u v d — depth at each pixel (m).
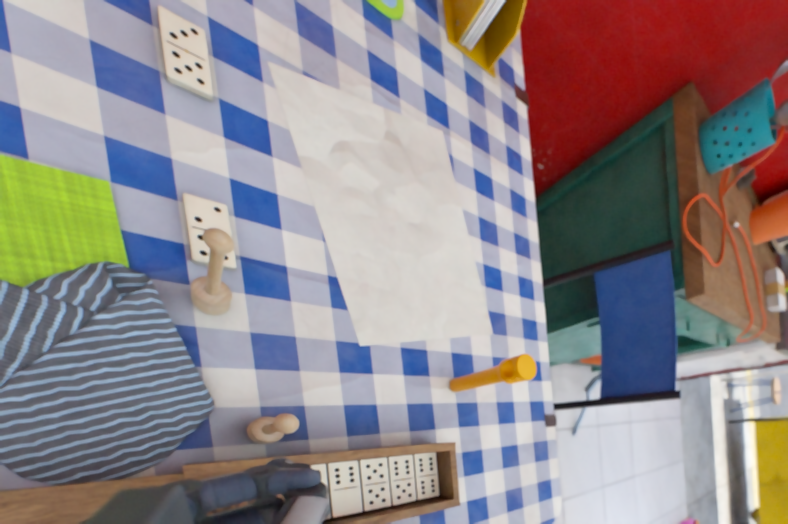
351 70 0.334
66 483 0.208
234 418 0.266
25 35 0.204
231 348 0.266
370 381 0.339
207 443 0.254
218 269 0.209
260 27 0.284
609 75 0.659
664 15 0.568
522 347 0.489
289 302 0.293
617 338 0.773
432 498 0.366
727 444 3.542
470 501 0.418
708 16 0.574
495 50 0.441
